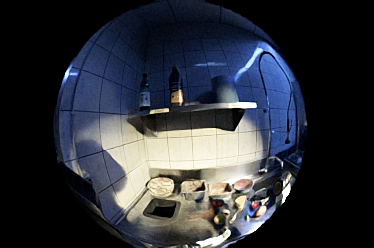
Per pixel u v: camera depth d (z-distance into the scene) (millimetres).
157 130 912
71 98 213
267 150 753
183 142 882
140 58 842
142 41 817
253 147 784
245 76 766
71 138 224
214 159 847
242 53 746
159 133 911
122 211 419
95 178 327
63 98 151
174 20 767
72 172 66
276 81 683
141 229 297
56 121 110
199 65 832
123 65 599
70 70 135
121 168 568
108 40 336
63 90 135
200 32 805
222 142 832
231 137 818
